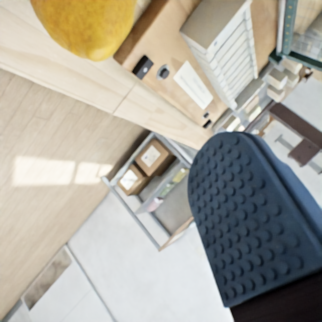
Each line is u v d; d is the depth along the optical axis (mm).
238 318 75
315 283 57
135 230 2631
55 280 3007
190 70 416
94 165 2200
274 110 1102
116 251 2713
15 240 2186
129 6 156
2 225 1902
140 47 301
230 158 82
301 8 608
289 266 60
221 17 301
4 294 2858
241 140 78
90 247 2872
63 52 262
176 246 2417
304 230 58
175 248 2420
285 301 63
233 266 76
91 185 2426
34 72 256
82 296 2811
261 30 492
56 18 147
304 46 806
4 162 1476
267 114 1095
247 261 71
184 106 497
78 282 2852
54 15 146
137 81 380
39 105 1361
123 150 2368
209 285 2250
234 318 77
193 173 99
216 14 305
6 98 1203
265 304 68
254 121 1086
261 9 434
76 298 2846
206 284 2262
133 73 318
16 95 1227
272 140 2120
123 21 156
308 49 798
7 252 2238
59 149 1730
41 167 1735
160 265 2474
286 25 473
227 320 2159
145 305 2509
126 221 2689
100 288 2765
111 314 2675
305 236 57
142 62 313
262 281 65
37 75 260
